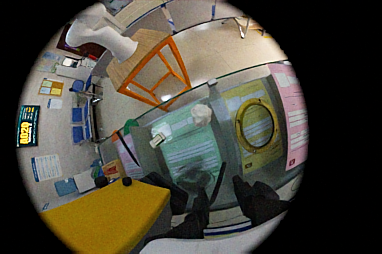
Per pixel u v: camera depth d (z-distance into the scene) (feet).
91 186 3.555
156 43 0.947
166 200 0.356
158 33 0.912
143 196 0.356
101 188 0.383
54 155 3.015
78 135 5.012
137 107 4.458
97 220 0.168
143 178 0.649
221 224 0.478
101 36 0.591
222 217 0.487
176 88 3.436
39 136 2.141
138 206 0.286
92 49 5.538
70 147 4.341
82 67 4.548
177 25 1.534
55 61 2.552
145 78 4.144
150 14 0.955
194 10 0.827
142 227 0.185
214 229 0.471
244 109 0.420
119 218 0.207
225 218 0.470
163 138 0.689
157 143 0.714
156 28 1.560
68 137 4.357
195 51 2.810
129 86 4.717
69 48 3.268
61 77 3.713
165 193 0.377
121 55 1.132
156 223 0.265
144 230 0.184
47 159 2.441
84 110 5.541
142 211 0.258
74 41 0.376
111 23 3.396
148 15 0.978
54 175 2.577
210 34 2.226
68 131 4.440
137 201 0.318
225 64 2.329
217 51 2.344
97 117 6.940
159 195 0.363
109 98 5.813
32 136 1.556
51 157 2.764
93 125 6.733
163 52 3.543
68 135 4.386
